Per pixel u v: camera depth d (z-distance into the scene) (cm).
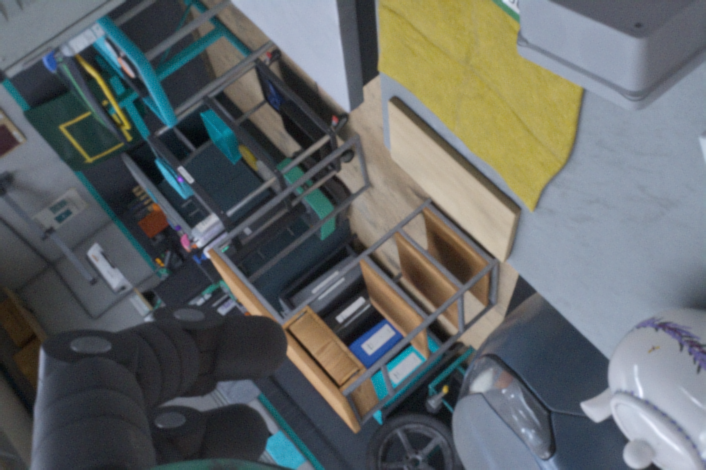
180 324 21.2
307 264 552.4
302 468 537.1
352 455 538.6
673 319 69.5
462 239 374.8
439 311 358.2
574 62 47.5
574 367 210.7
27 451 489.8
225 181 562.2
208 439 21.7
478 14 70.2
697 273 70.7
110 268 551.9
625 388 70.1
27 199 540.2
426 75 87.2
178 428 21.4
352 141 410.1
